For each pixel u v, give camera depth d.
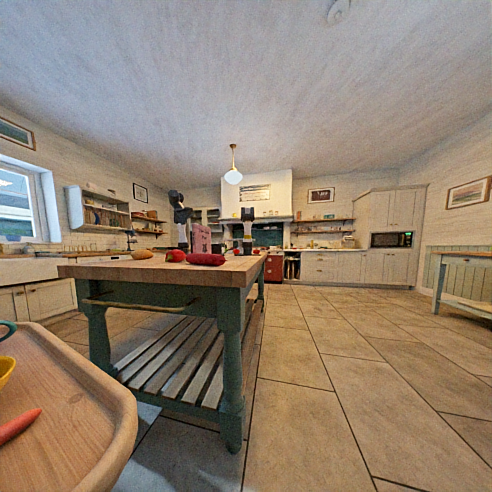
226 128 1.904
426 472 0.520
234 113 1.690
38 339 0.310
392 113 1.704
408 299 2.174
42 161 1.857
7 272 1.228
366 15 0.977
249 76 1.323
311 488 0.487
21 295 1.331
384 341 1.228
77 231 2.189
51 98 1.505
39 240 1.997
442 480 0.502
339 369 0.954
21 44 1.104
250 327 1.152
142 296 0.604
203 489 0.486
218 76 1.321
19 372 0.230
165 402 0.630
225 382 0.536
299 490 0.483
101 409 0.177
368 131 1.971
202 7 0.939
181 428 0.650
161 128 1.897
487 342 1.207
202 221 3.569
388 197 2.507
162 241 3.858
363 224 2.758
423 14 0.974
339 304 2.007
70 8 0.939
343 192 3.150
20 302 1.326
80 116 1.714
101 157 2.487
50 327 1.481
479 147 1.779
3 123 1.583
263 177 3.042
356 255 2.696
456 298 1.970
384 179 2.973
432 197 2.301
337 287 2.823
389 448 0.582
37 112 1.660
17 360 0.255
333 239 3.273
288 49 1.143
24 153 1.723
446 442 0.598
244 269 0.458
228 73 1.299
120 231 2.705
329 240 3.293
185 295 0.559
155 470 0.528
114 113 1.679
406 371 0.935
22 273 1.302
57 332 1.393
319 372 0.933
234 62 1.221
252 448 0.584
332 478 0.508
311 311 1.800
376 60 1.215
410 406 0.733
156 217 3.368
